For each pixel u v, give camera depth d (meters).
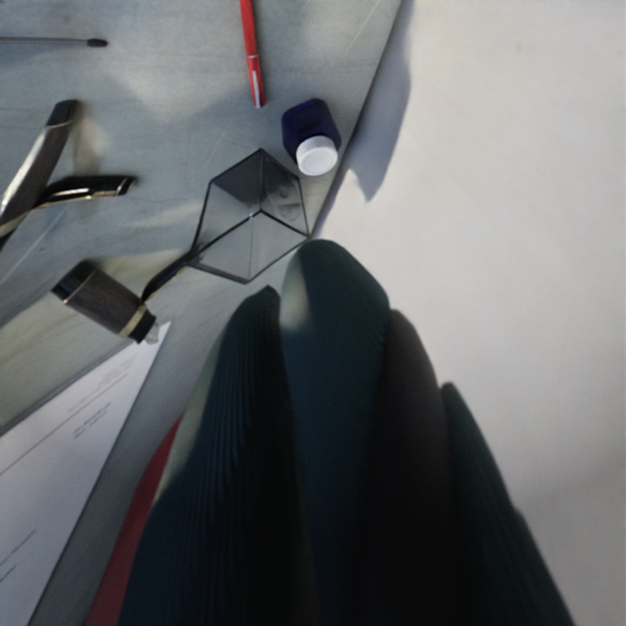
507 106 0.134
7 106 0.139
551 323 0.086
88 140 0.160
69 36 0.142
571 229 0.086
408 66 0.239
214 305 0.244
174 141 0.188
